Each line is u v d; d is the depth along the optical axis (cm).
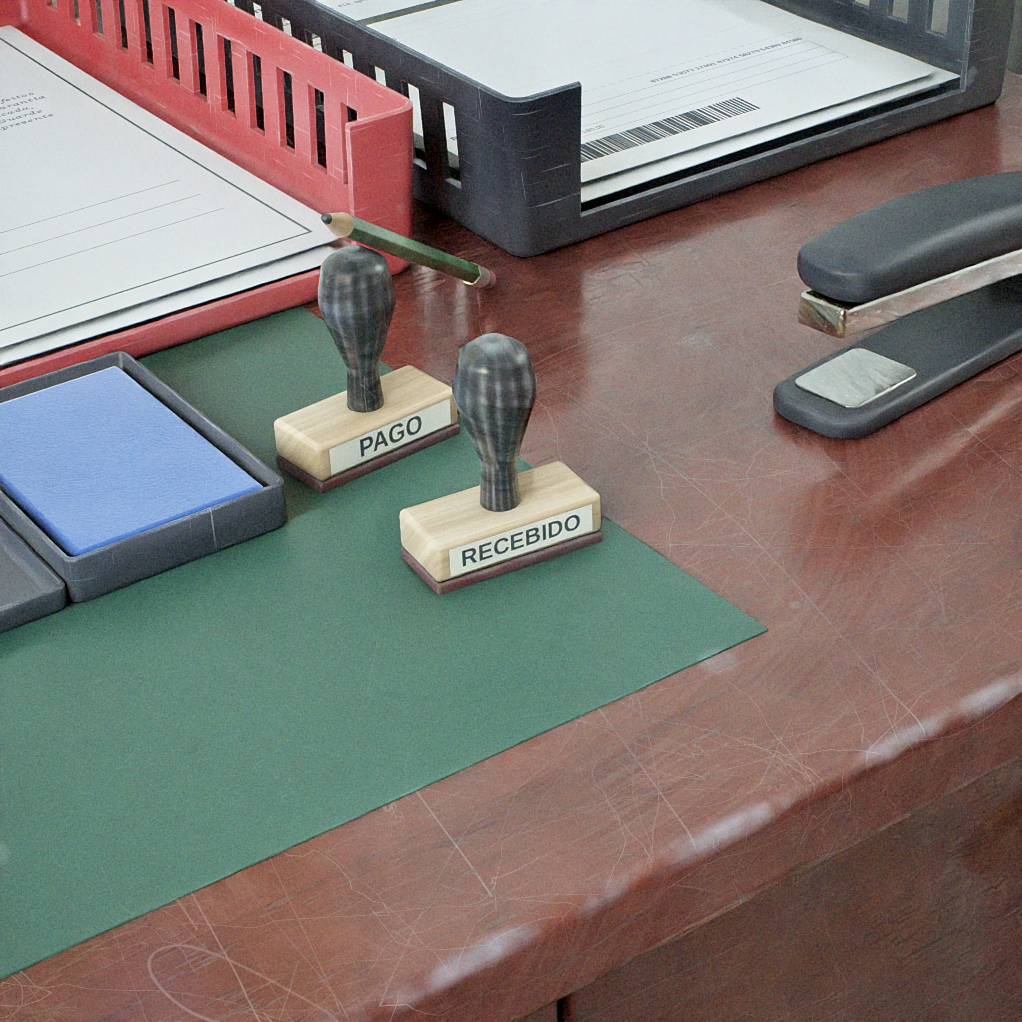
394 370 77.6
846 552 67.0
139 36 98.1
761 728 60.0
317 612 65.3
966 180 76.2
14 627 65.1
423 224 87.7
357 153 80.2
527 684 61.9
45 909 54.9
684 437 73.1
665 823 56.8
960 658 62.3
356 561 67.5
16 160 92.1
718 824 56.8
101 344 77.6
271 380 77.3
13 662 63.7
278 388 76.8
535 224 83.8
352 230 67.3
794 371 76.6
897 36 100.0
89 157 92.1
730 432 73.3
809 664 62.3
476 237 86.5
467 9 104.7
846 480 70.5
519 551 66.5
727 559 66.9
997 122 94.1
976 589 65.1
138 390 74.2
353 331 69.8
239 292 82.4
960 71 97.3
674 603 65.0
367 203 81.4
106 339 77.8
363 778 58.7
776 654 62.8
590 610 64.8
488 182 84.1
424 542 65.6
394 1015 52.2
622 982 63.0
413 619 64.8
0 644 64.5
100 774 59.3
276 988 52.4
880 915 68.9
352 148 79.9
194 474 69.5
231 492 68.5
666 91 95.0
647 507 69.6
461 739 60.0
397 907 54.6
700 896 57.0
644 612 64.7
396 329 80.3
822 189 89.1
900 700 60.8
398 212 82.4
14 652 64.1
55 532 67.0
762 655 62.8
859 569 66.2
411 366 74.3
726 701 61.0
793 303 80.8
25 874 56.0
